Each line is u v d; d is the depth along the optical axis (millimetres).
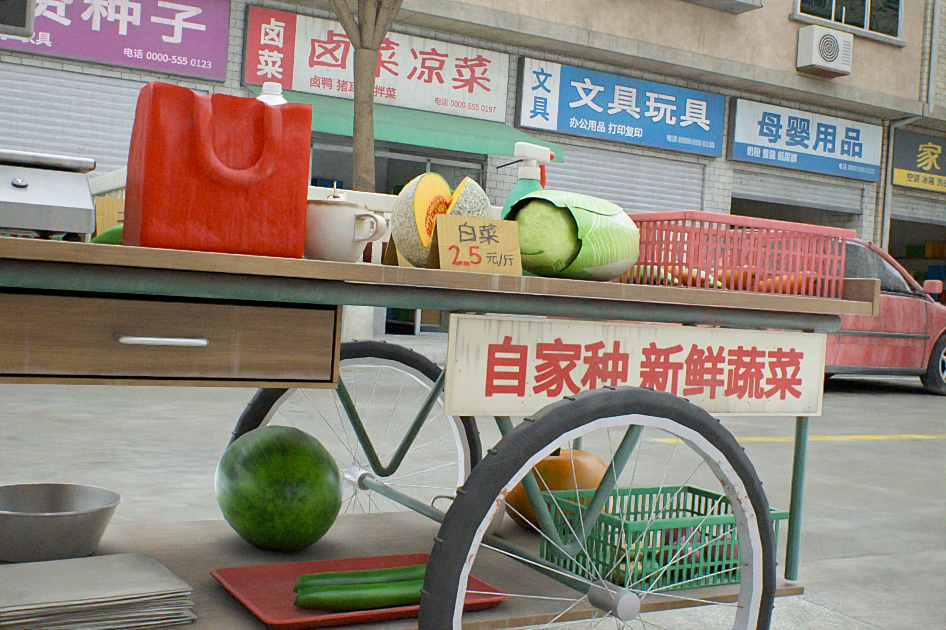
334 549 1843
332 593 1470
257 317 1353
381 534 1978
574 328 1538
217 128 1297
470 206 1547
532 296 1517
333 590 1474
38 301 1226
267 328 1360
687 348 1641
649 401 1455
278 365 1369
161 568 1480
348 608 1480
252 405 2132
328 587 1479
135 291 1253
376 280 1324
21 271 1185
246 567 1614
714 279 1647
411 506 2015
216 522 1985
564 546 1568
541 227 1493
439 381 2198
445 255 1400
